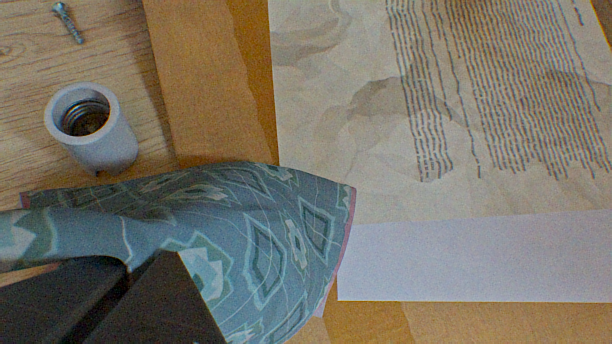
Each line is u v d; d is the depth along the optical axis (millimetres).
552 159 310
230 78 300
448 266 274
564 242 290
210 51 301
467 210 289
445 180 295
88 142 228
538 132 317
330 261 259
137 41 311
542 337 265
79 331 71
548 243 288
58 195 240
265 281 160
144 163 279
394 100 313
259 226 171
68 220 93
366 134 300
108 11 317
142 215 130
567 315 272
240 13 316
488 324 264
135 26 316
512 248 284
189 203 149
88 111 256
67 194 241
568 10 369
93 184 270
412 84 320
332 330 252
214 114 290
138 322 70
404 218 280
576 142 320
